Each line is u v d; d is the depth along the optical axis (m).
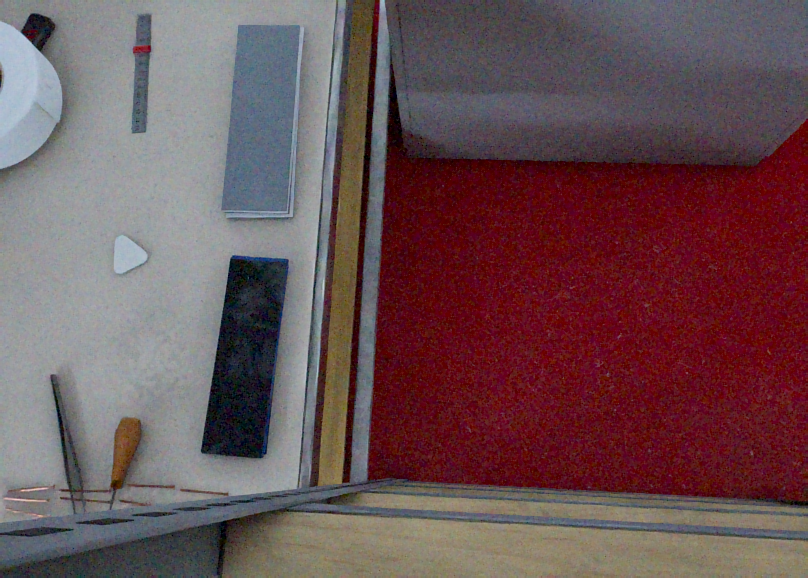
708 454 1.492
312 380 0.791
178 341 0.809
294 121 0.845
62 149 0.870
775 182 1.614
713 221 1.602
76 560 0.239
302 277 0.817
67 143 0.872
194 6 0.905
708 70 1.254
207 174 0.852
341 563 0.383
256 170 0.831
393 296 1.606
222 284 0.821
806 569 0.369
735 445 1.493
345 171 1.466
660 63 1.240
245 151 0.837
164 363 0.804
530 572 0.376
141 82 0.883
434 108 1.435
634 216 1.615
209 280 0.823
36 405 0.801
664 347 1.546
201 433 0.784
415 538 0.383
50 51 0.902
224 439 0.766
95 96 0.884
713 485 1.478
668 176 1.631
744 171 1.624
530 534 0.380
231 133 0.843
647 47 1.197
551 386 1.541
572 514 0.717
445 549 0.381
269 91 0.852
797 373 1.518
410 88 1.364
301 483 0.766
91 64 0.894
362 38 1.532
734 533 0.377
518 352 1.562
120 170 0.860
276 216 0.826
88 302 0.825
